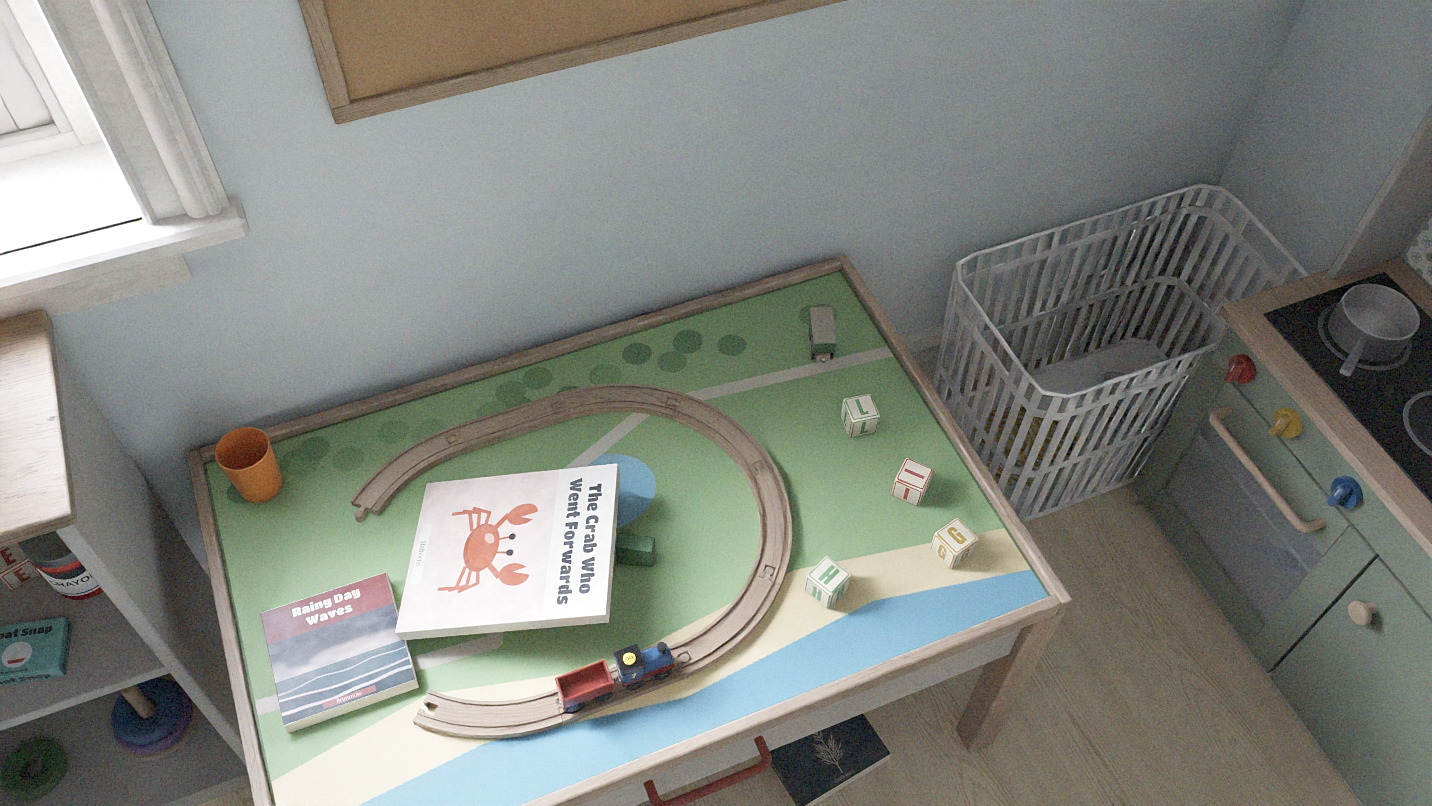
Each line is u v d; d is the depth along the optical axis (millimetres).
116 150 1223
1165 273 2192
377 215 1440
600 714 1396
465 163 1432
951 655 1460
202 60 1204
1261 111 1977
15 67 1291
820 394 1676
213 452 1585
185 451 1617
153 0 1139
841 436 1635
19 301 1317
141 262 1303
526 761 1362
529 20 1305
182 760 1761
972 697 1764
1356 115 1802
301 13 1207
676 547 1528
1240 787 1828
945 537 1498
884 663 1425
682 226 1664
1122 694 1913
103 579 1287
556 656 1437
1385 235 1698
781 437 1632
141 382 1494
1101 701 1905
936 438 1636
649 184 1578
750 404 1663
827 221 1779
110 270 1295
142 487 1561
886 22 1525
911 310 2047
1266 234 1966
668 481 1587
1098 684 1922
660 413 1642
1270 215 2029
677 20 1382
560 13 1314
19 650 1446
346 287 1507
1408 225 1703
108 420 1520
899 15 1525
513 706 1390
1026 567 1521
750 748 1468
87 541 1237
